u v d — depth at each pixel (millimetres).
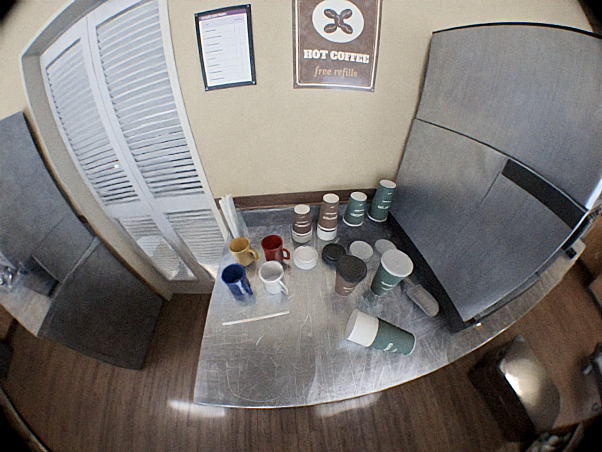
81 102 390
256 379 352
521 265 221
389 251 472
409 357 372
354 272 452
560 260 487
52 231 449
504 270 262
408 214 631
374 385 330
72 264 553
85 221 670
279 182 693
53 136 386
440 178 455
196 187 3042
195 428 624
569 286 927
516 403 343
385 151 639
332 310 502
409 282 526
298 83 460
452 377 798
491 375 590
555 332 659
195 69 391
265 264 540
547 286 409
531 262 198
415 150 549
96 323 616
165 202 804
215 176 642
